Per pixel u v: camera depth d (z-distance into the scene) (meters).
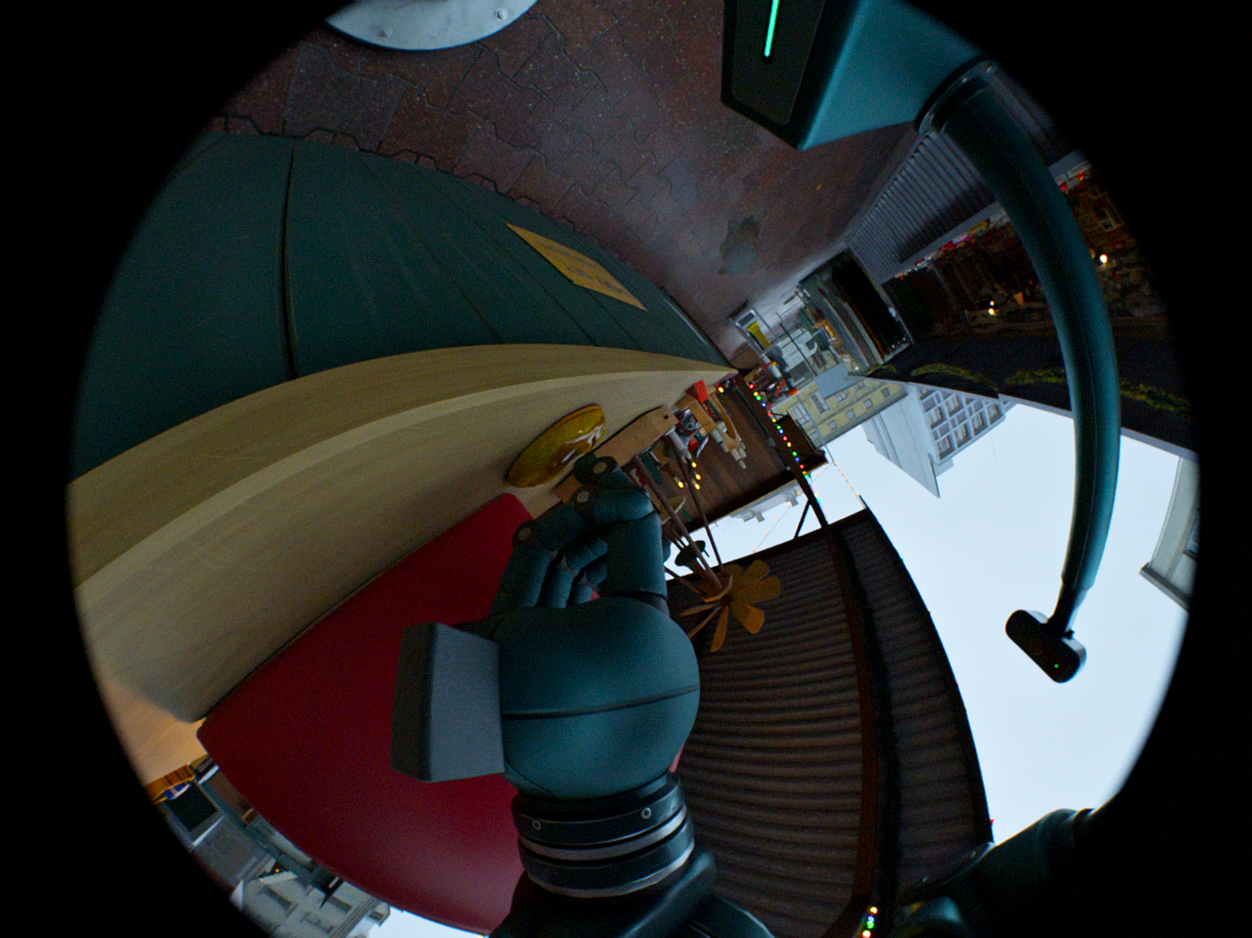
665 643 0.066
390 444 0.053
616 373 0.151
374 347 0.068
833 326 3.524
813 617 1.360
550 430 0.145
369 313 0.068
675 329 0.655
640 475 1.189
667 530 0.462
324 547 0.051
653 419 0.380
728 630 1.772
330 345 0.052
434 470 0.084
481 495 0.159
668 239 1.036
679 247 1.154
